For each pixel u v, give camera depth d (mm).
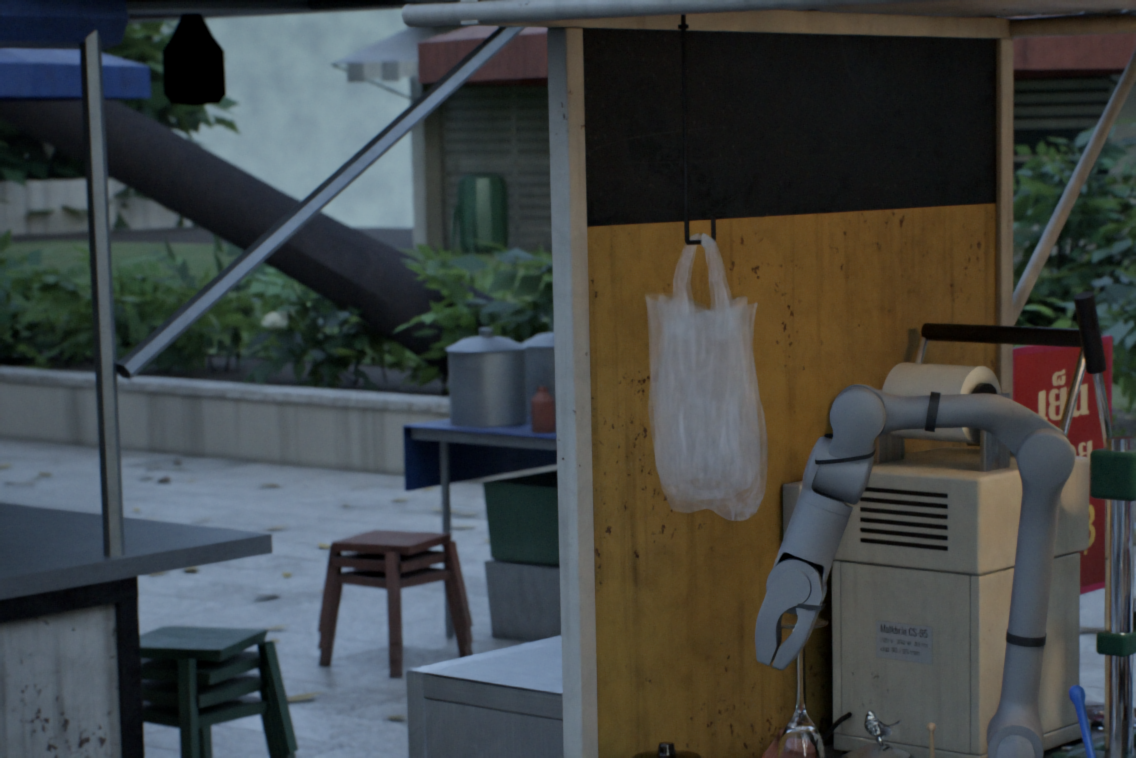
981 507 3597
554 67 3326
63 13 4536
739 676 3680
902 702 3708
